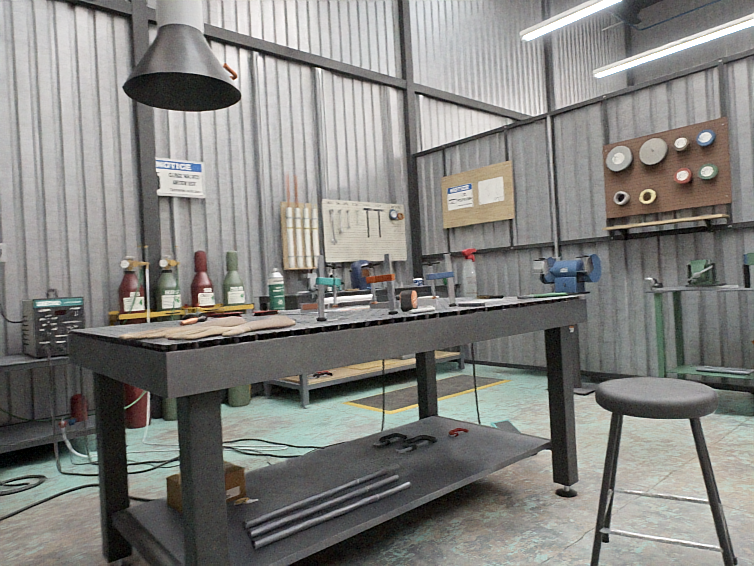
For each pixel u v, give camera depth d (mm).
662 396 1509
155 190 4197
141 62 1361
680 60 9530
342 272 5496
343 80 5582
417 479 1988
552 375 2311
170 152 4298
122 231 4124
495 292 5318
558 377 2289
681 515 2064
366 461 2220
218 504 1260
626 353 4350
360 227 5529
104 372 1538
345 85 5590
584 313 2312
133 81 1438
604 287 4467
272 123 5001
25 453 3404
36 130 3776
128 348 1350
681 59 9496
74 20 3954
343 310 2164
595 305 4533
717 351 3852
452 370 5562
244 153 4808
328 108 5434
